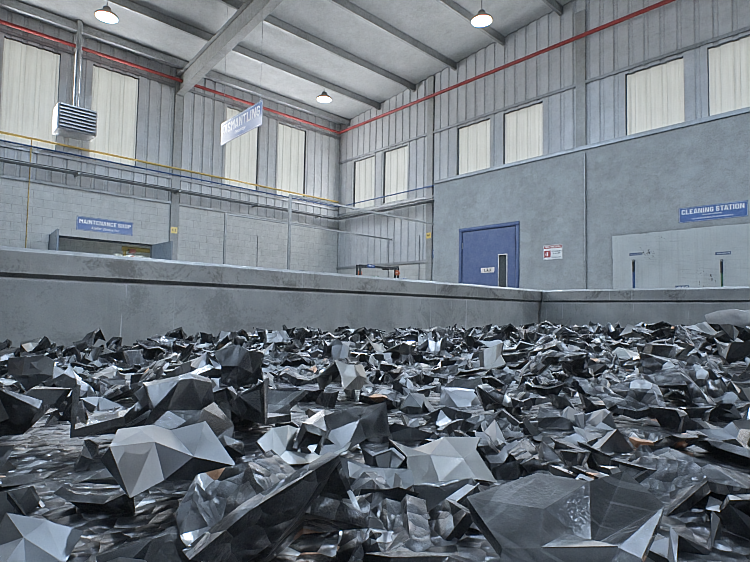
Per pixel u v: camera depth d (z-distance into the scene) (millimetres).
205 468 185
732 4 9236
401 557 127
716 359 589
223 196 14666
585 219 5977
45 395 299
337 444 235
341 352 608
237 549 118
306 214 16483
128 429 183
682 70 9890
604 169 5855
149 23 11851
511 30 12608
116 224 12647
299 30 12240
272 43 12814
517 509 137
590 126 11090
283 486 120
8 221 11123
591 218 5941
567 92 11520
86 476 224
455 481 186
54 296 1030
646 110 10340
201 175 14242
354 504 135
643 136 5554
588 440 263
